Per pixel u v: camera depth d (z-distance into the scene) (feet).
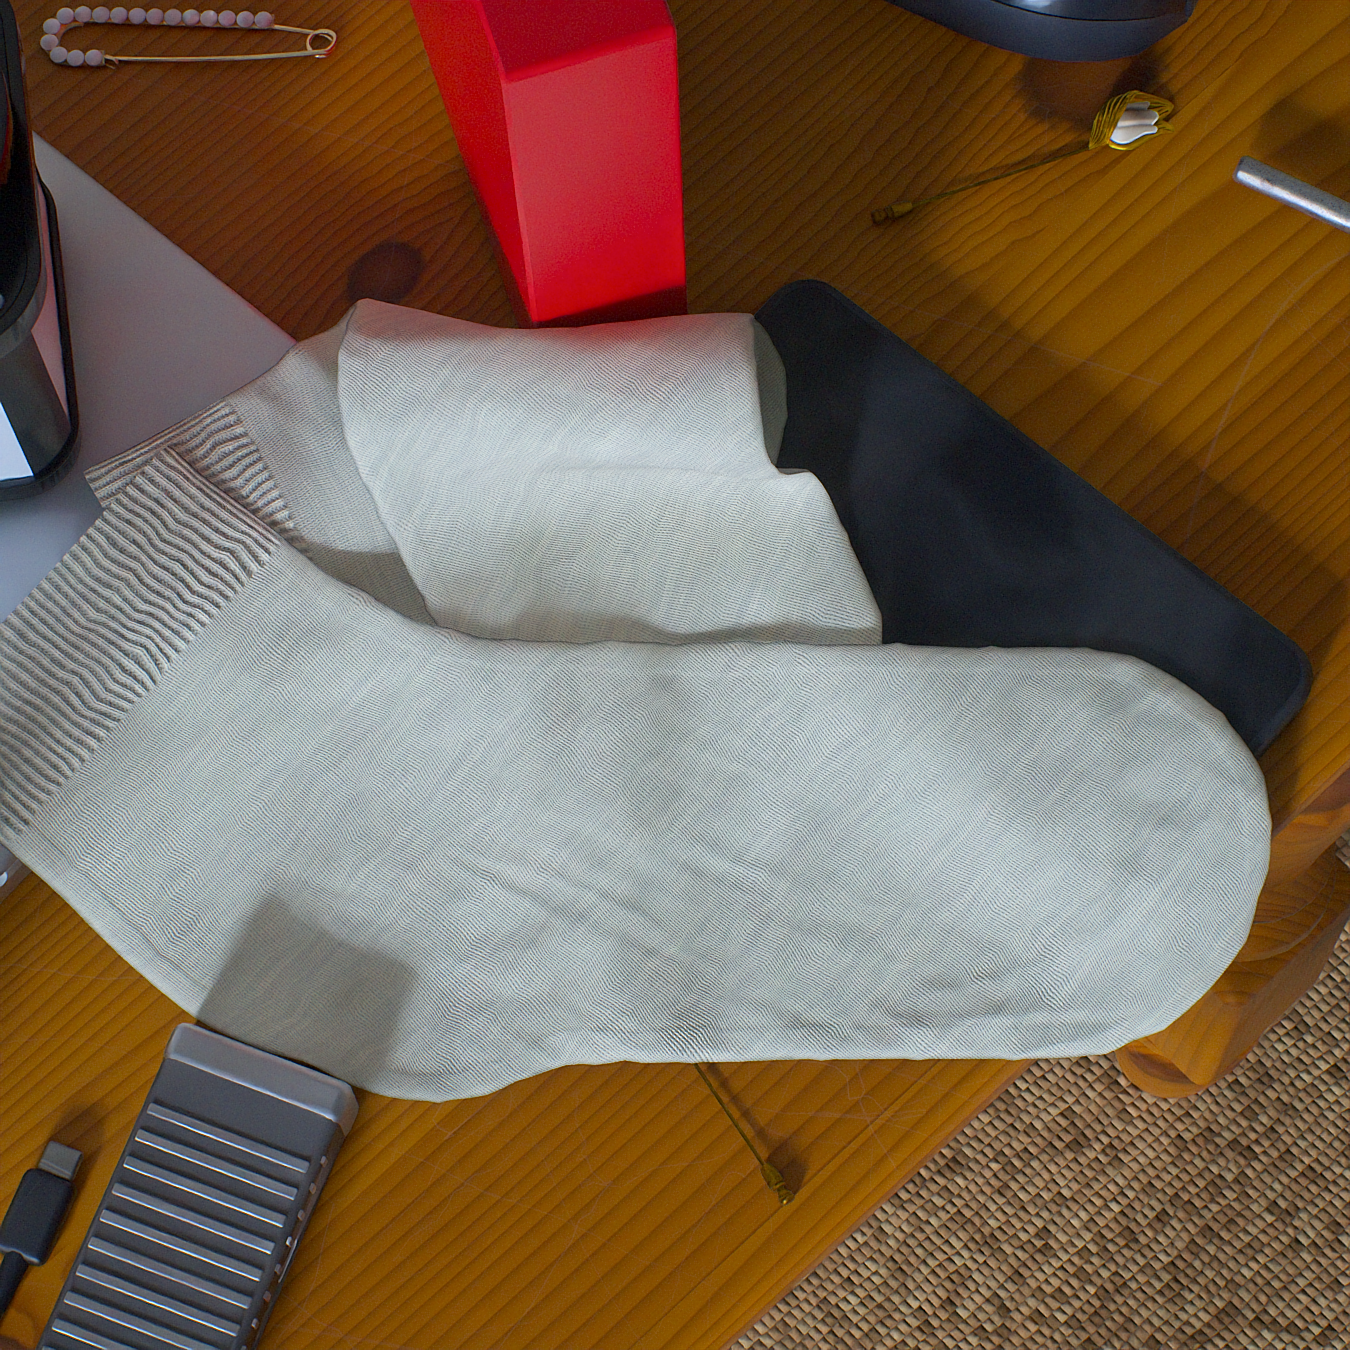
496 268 2.908
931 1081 2.682
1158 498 2.831
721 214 2.920
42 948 2.730
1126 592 2.769
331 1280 2.643
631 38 2.412
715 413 2.684
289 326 2.895
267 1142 2.619
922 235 2.910
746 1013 2.693
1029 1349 5.069
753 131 2.944
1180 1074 4.938
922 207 2.918
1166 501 2.830
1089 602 2.767
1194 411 2.855
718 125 2.946
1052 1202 5.137
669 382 2.693
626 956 2.696
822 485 2.776
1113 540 2.784
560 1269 2.642
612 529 2.775
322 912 2.721
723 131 2.944
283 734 2.747
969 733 2.726
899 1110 2.676
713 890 2.722
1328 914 4.462
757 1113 2.677
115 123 2.958
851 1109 2.677
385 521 2.777
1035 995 2.692
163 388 2.812
